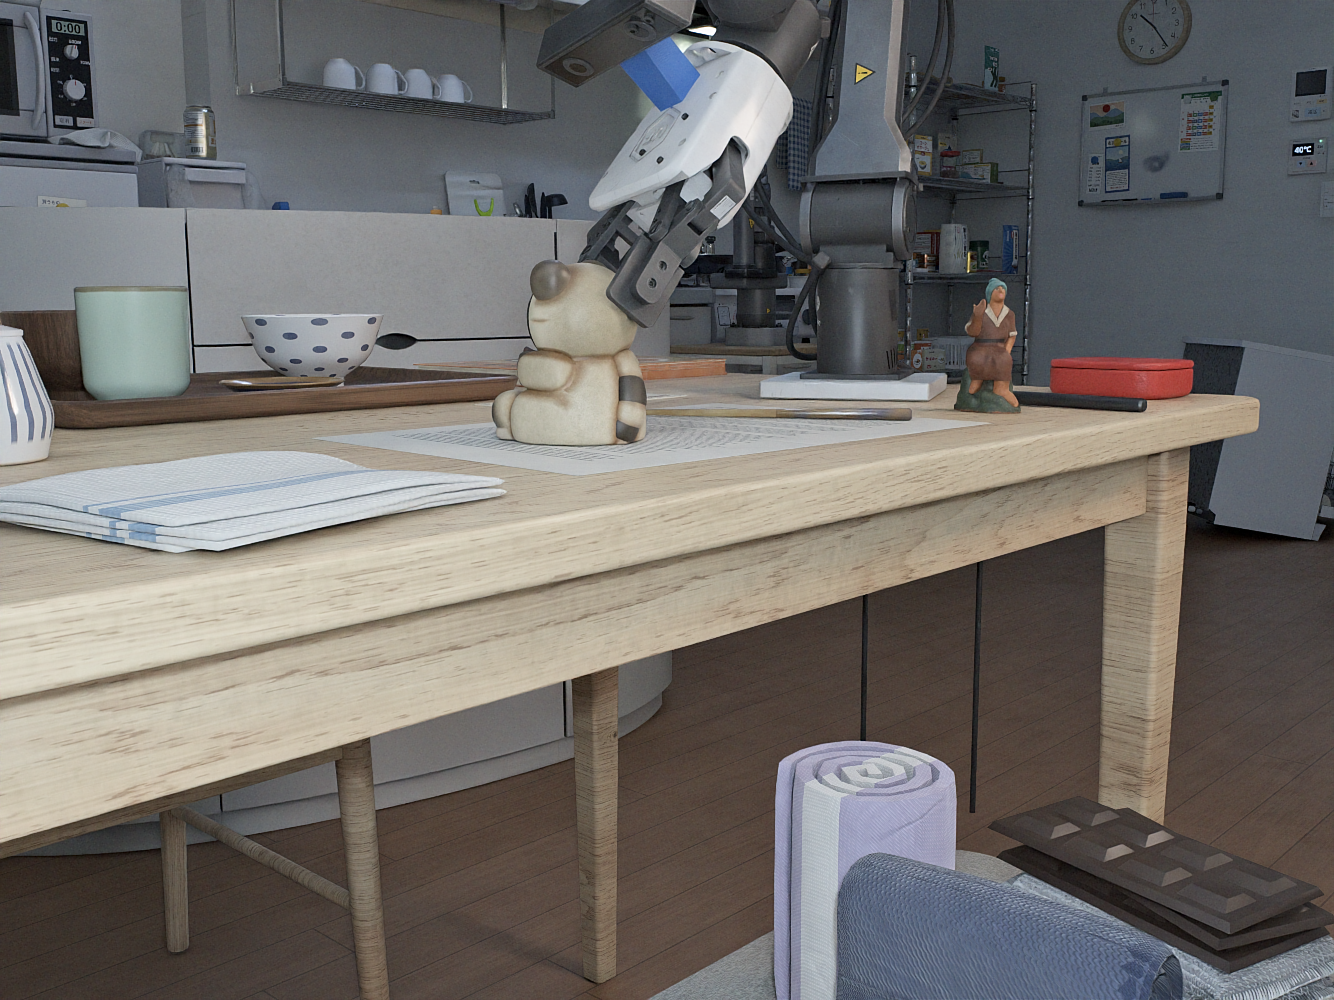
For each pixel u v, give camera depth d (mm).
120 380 855
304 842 1929
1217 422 946
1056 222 5294
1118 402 899
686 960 1578
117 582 376
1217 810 2023
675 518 536
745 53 743
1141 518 1007
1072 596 3467
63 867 1847
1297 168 4640
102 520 432
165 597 380
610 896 1516
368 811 1269
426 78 3365
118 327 849
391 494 480
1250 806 2037
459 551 457
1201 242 4915
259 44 3246
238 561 405
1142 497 997
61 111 2566
